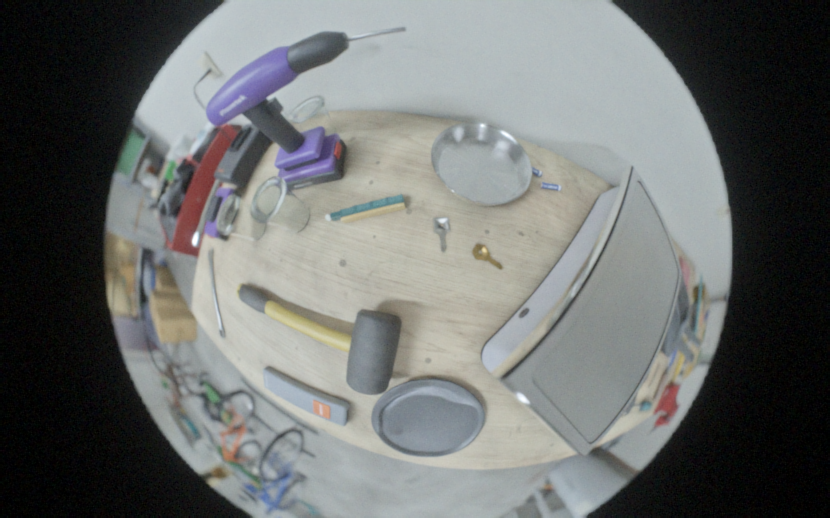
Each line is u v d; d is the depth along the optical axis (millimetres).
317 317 258
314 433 917
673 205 160
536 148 294
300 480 683
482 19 110
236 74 78
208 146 331
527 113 243
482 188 269
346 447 909
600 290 129
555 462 688
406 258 268
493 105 257
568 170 282
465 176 275
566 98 176
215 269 291
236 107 110
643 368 95
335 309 259
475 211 275
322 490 713
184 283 1308
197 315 272
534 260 255
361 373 186
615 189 194
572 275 173
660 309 108
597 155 238
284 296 268
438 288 257
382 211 274
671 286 110
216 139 322
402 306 255
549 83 168
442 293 255
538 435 188
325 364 243
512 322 208
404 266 266
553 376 118
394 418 213
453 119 321
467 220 273
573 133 230
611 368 108
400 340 246
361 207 275
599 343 118
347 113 340
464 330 243
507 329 204
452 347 240
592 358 116
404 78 249
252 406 952
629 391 92
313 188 303
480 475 774
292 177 266
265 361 245
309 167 262
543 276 249
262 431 909
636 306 118
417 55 197
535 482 631
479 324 243
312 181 287
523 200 275
